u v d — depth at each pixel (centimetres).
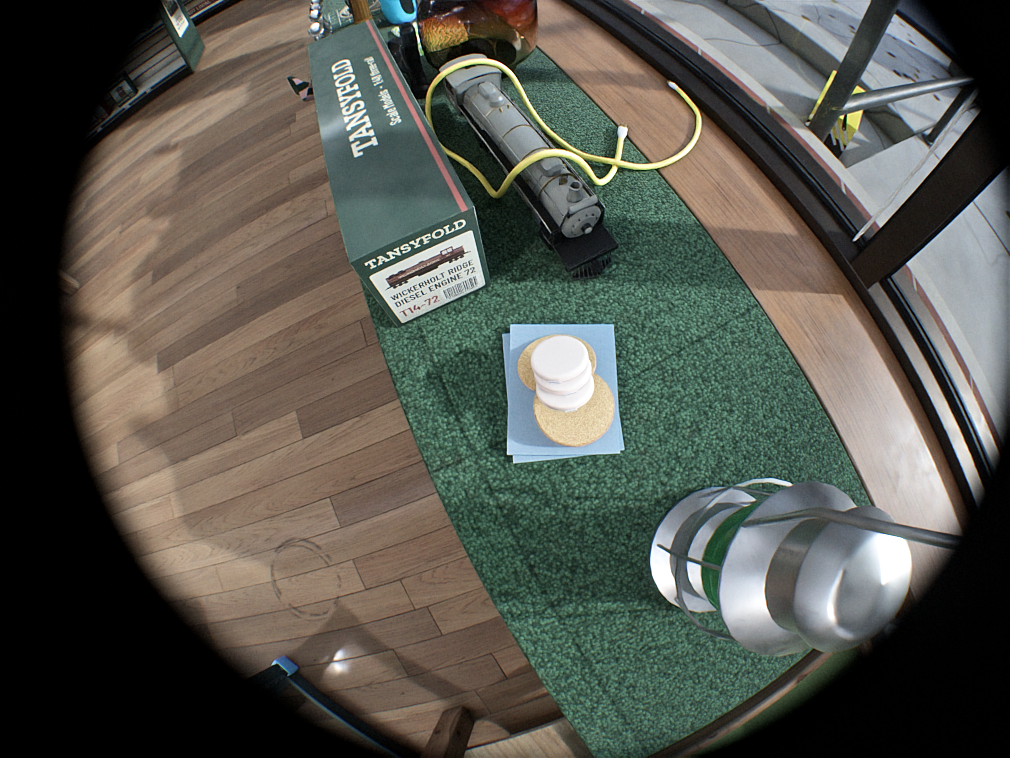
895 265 38.4
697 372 42.0
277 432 92.6
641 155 55.9
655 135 58.0
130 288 113.0
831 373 41.3
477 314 45.2
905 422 37.7
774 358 42.5
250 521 80.7
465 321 44.8
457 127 58.8
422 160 36.8
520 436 38.4
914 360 39.5
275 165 137.0
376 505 85.9
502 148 47.6
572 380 35.7
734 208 51.9
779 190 53.8
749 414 39.7
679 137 58.0
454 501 36.4
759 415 39.6
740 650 27.9
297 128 146.7
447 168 36.2
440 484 37.1
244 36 208.6
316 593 73.9
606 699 26.5
